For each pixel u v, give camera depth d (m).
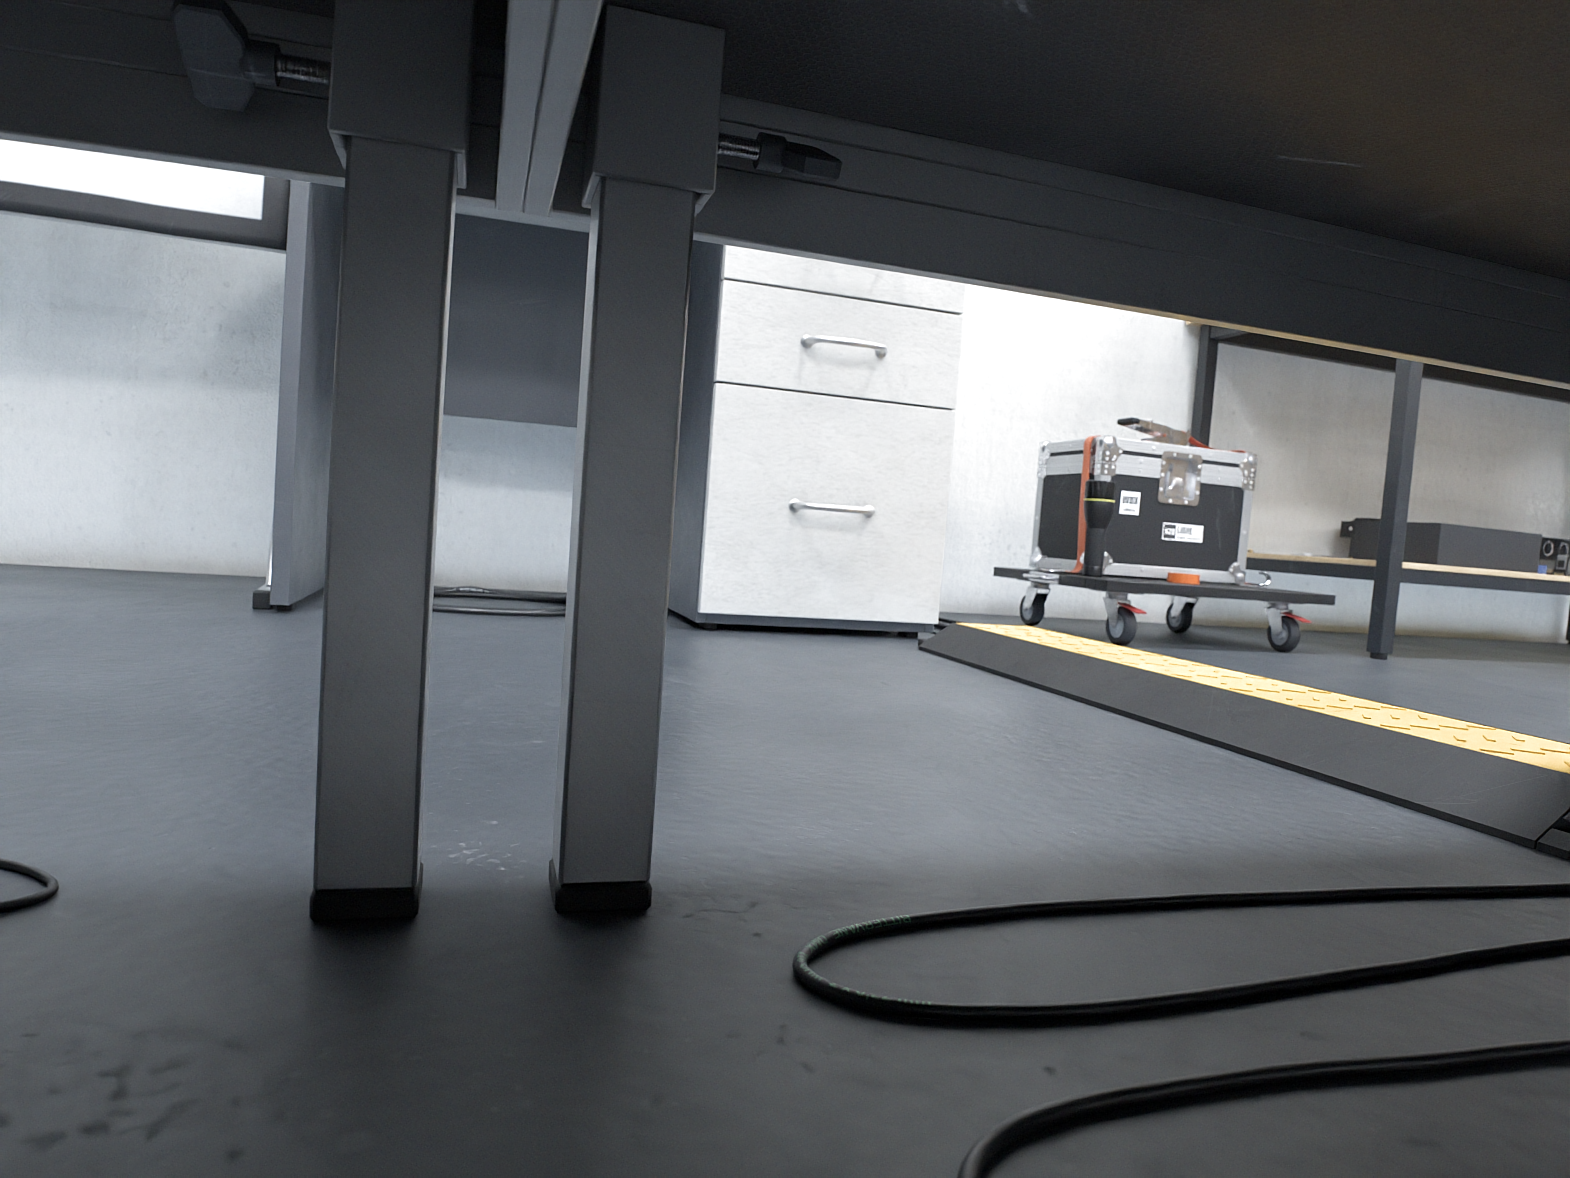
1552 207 0.523
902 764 0.758
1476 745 0.758
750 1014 0.350
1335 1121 0.304
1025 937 0.437
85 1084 0.274
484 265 1.862
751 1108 0.292
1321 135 0.463
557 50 0.294
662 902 0.448
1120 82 0.429
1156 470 2.004
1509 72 0.387
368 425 0.387
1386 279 0.600
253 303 1.929
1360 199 0.539
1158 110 0.453
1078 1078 0.322
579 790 0.423
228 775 0.590
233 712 0.758
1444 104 0.420
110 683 0.828
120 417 1.878
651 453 0.420
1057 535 2.107
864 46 0.416
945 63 0.425
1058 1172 0.271
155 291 1.877
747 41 0.419
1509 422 2.929
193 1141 0.255
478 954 0.380
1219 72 0.412
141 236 1.861
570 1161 0.261
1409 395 1.946
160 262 1.875
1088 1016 0.363
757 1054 0.323
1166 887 0.517
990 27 0.392
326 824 0.394
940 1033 0.346
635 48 0.399
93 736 0.653
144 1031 0.305
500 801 0.583
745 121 0.478
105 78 0.398
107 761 0.597
